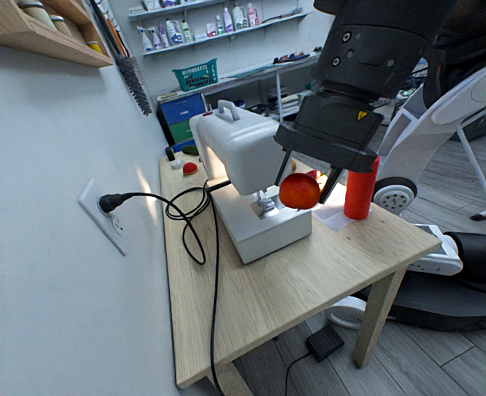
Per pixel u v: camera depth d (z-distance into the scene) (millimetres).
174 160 1107
